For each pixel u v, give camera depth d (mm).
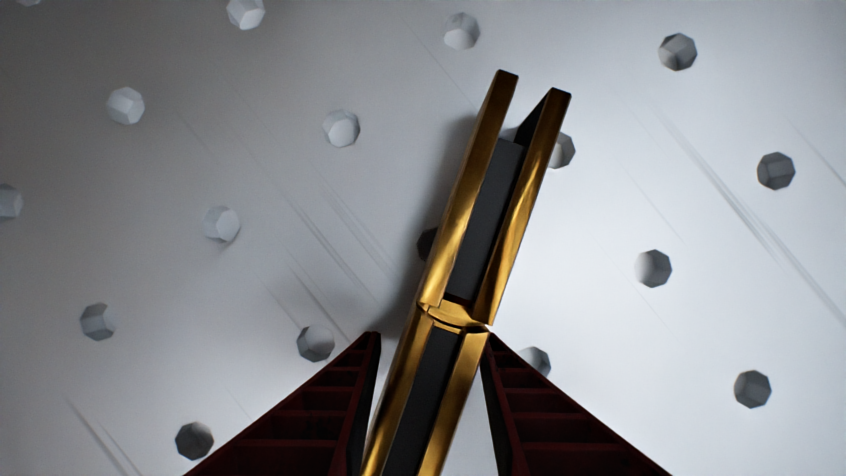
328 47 165
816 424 162
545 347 163
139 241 165
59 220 165
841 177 163
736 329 163
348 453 96
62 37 166
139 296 164
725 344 163
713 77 164
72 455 164
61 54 166
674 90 164
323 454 97
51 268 165
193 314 164
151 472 164
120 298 164
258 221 164
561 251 164
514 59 164
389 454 128
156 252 165
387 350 164
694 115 164
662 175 164
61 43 166
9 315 165
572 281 163
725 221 163
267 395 164
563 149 175
